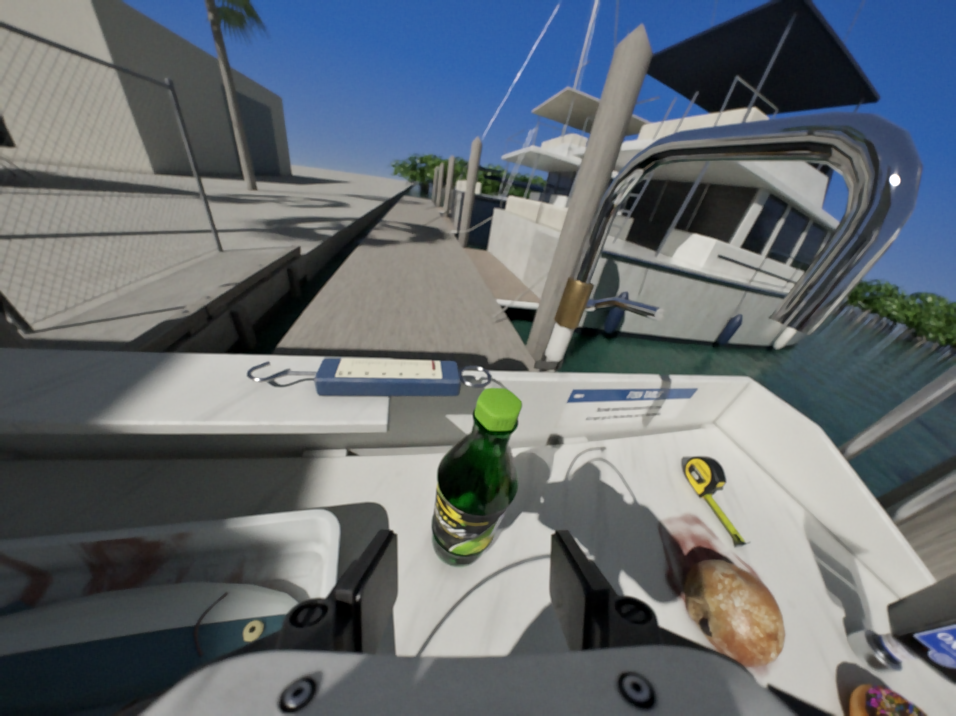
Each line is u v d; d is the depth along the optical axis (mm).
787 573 309
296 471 315
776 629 209
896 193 85
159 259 2801
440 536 220
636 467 430
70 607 151
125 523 223
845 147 97
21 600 159
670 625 248
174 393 203
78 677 128
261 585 214
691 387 463
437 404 346
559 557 94
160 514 238
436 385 259
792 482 431
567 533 102
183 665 149
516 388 359
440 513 200
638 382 414
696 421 556
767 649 204
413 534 287
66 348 1417
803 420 421
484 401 150
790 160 122
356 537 271
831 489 378
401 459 364
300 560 238
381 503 308
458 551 219
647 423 503
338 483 316
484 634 224
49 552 166
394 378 248
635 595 269
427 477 350
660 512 365
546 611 247
